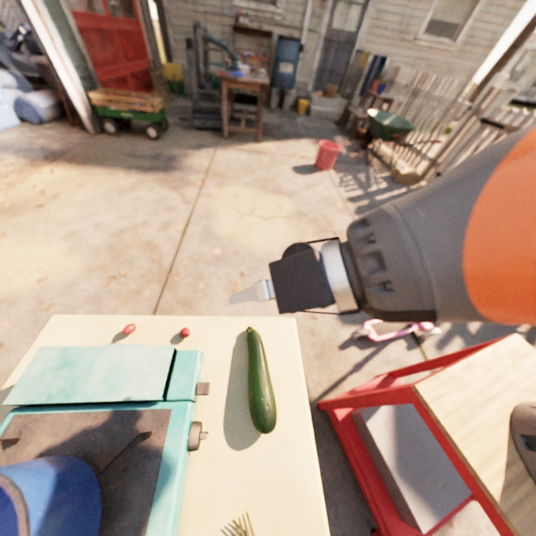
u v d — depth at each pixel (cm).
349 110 405.5
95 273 133.4
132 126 318.1
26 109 264.9
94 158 236.2
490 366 49.5
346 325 128.7
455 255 10.8
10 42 328.3
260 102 292.0
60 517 16.6
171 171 236.2
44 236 149.5
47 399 28.4
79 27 256.1
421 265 11.7
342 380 107.0
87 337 42.3
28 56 336.2
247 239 172.4
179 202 197.0
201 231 172.6
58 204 175.0
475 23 435.7
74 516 17.8
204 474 31.2
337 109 505.3
